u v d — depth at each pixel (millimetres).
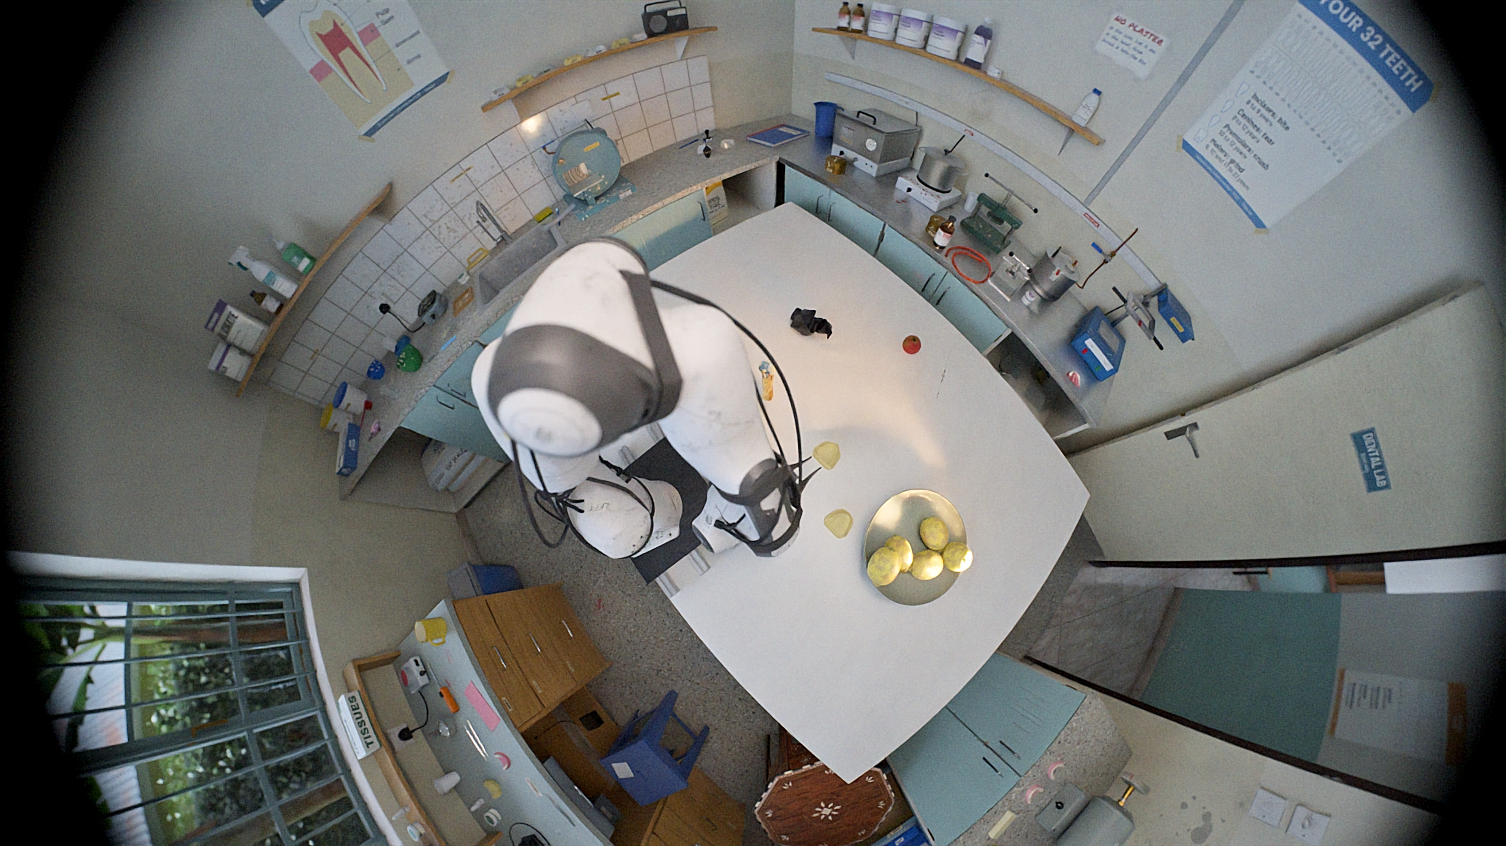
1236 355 385
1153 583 1233
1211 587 1098
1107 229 637
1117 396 977
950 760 661
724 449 304
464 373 927
